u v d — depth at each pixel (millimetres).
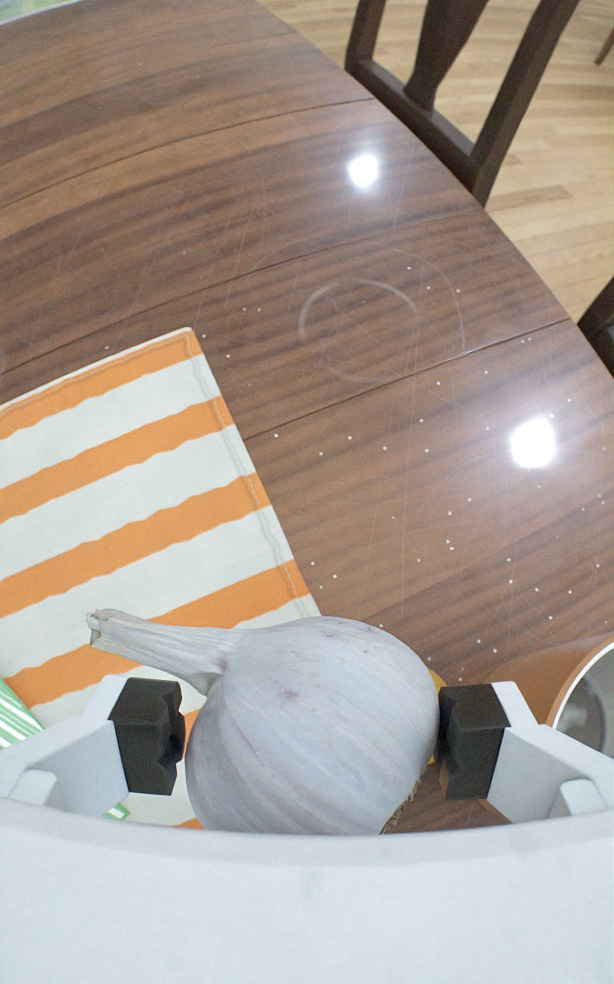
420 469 277
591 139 1555
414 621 254
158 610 248
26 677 234
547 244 1339
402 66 1620
